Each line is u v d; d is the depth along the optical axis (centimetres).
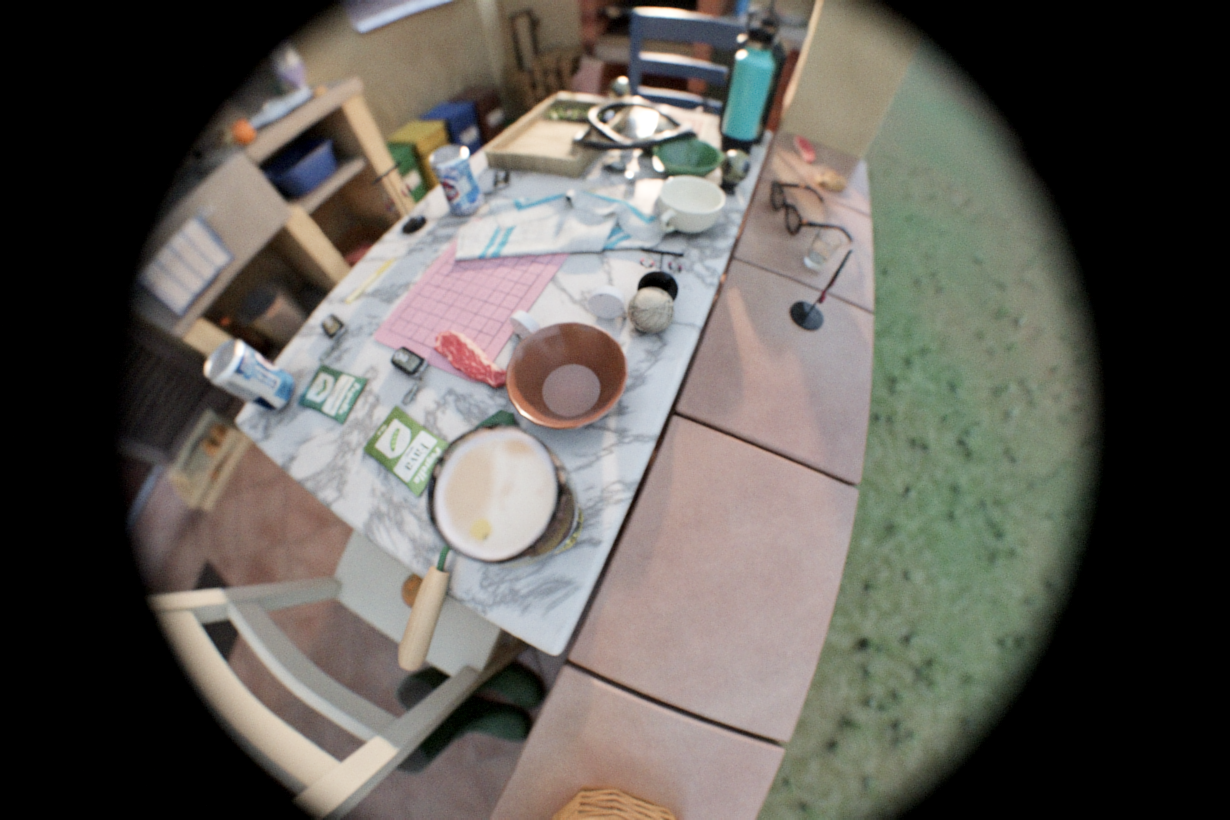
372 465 38.4
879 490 108.7
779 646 31.3
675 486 38.8
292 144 115.6
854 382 43.6
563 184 60.0
